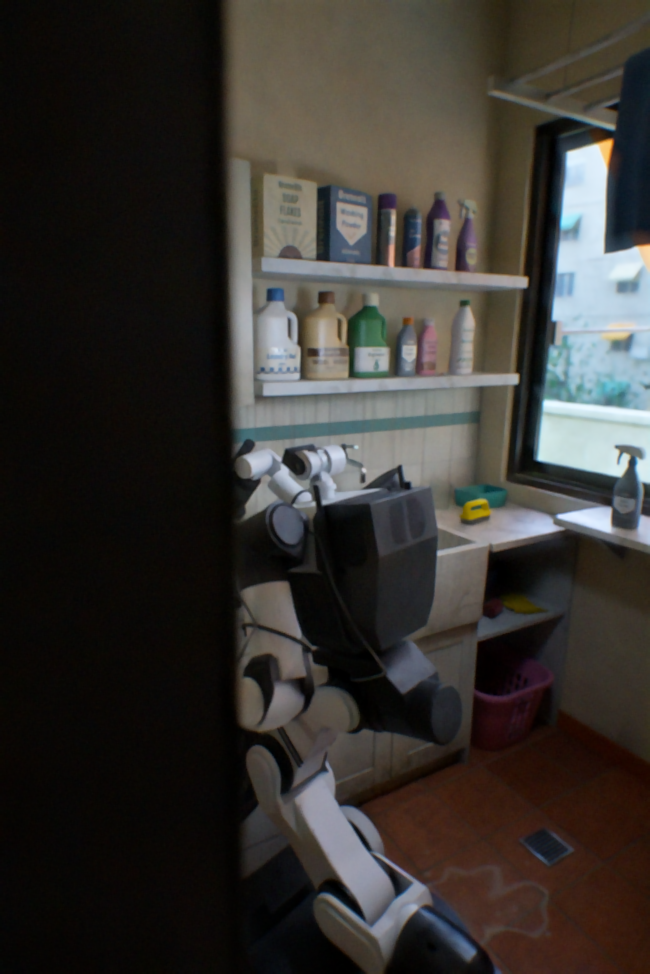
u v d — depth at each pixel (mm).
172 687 395
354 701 1242
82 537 346
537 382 2545
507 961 1578
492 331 2614
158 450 358
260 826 1787
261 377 1978
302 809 1462
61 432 329
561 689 2500
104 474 345
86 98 303
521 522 2321
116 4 302
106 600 361
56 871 380
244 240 1707
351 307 2280
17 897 371
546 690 2549
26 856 369
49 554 339
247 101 1938
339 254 2011
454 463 2700
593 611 2340
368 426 2424
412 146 2271
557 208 2378
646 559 2135
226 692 415
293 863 1638
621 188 1250
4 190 294
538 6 2260
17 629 339
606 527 2013
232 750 426
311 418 2283
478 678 2758
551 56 2232
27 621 341
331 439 2348
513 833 1988
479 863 1872
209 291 354
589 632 2365
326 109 2075
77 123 304
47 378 321
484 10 2307
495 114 2431
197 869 434
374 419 2433
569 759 2341
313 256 1953
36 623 344
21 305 308
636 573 2173
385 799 2134
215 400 369
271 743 1469
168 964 439
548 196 2404
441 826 2016
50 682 354
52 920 386
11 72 286
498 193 2511
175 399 357
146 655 381
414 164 2291
